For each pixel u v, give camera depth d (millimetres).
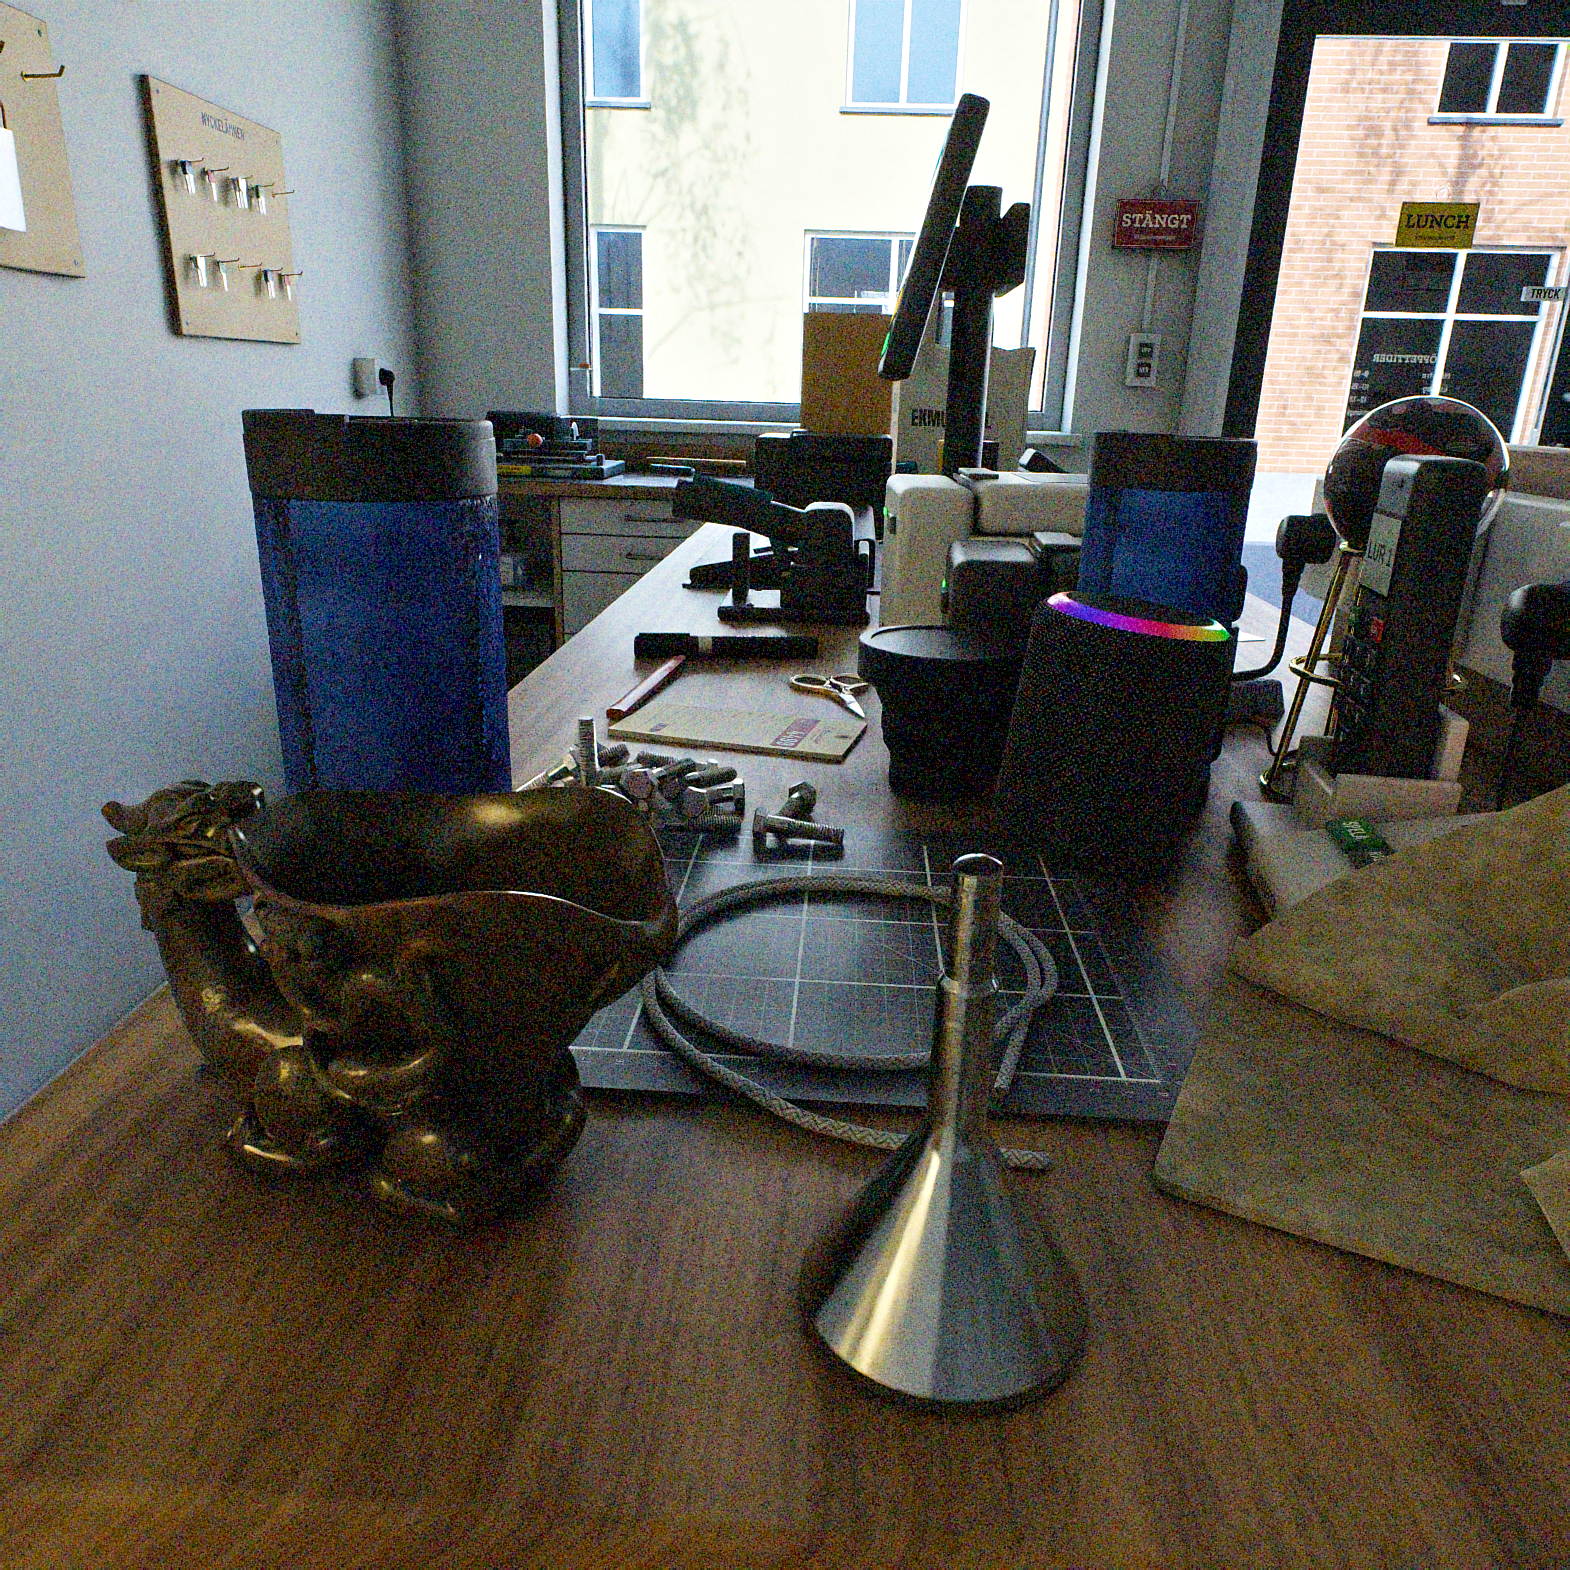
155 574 2036
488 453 366
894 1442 228
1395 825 475
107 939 1950
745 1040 353
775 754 653
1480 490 447
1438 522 452
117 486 1921
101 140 1845
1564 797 415
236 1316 254
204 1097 329
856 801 582
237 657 2320
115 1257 269
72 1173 297
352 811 299
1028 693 493
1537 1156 315
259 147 2288
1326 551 835
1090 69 3018
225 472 2245
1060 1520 214
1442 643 466
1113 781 472
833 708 751
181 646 2124
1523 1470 227
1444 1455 230
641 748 656
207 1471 218
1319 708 788
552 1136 284
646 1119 325
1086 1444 229
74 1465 219
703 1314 258
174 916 296
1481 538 649
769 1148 315
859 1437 229
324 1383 238
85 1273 265
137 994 2041
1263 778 624
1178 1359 250
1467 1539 213
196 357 2131
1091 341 3070
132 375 1948
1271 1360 251
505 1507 213
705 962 408
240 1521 213
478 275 3105
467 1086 276
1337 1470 225
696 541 1532
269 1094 283
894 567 785
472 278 3108
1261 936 395
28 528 1720
